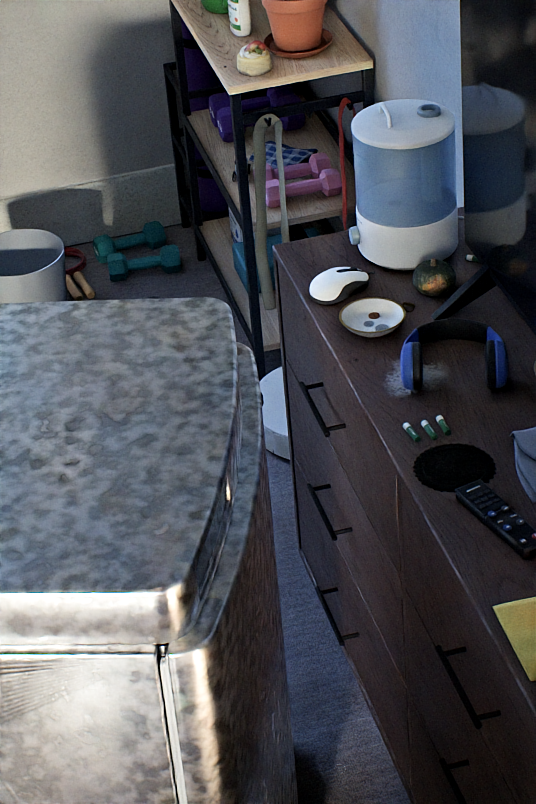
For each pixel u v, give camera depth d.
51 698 2.403
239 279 4.625
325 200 4.247
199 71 4.728
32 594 2.330
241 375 2.869
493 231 2.894
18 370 2.779
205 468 2.515
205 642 2.351
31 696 2.405
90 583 2.331
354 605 3.180
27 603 2.338
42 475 2.541
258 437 2.722
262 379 4.267
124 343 2.813
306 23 4.042
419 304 3.029
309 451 3.305
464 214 3.027
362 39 4.149
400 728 3.007
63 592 2.324
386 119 3.045
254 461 2.671
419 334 2.899
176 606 2.326
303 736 3.393
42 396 2.711
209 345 2.783
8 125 4.890
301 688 3.502
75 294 4.813
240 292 4.570
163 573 2.332
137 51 4.864
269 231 4.674
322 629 3.638
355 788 3.270
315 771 3.315
